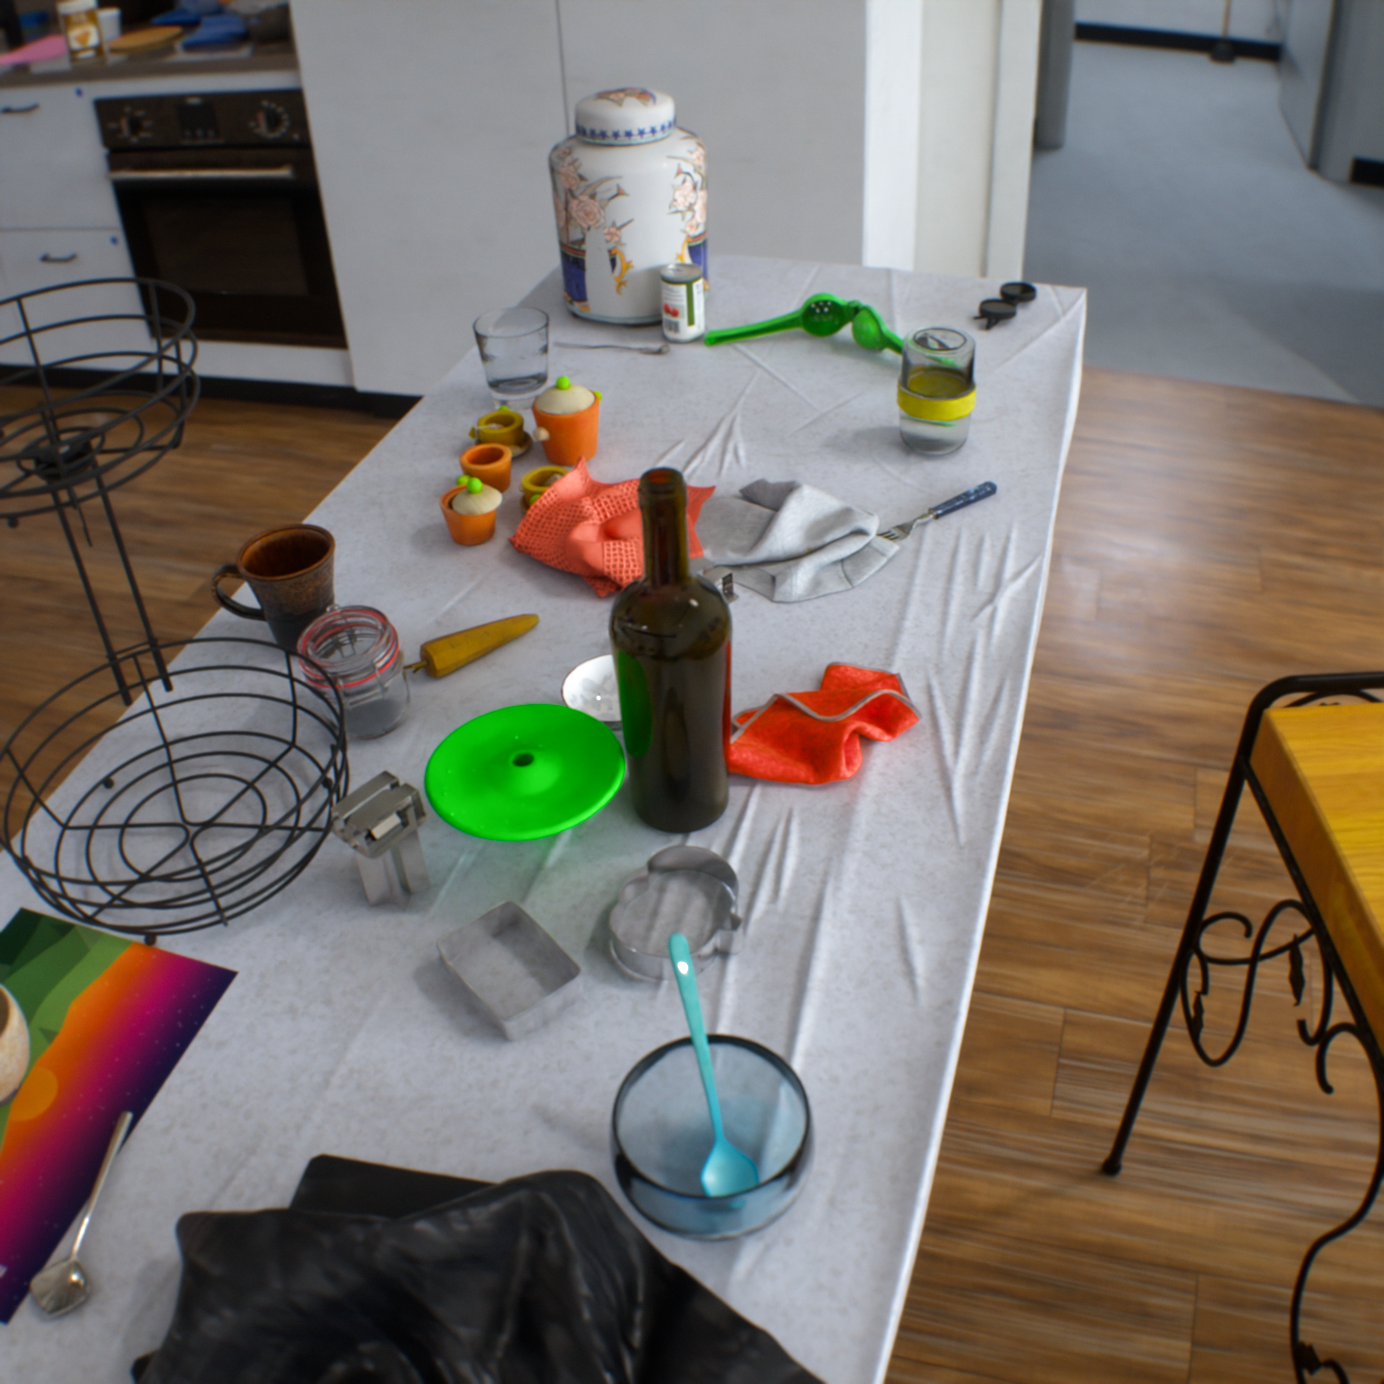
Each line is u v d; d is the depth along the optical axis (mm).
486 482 1420
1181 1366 1393
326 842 1041
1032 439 1488
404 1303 706
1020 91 2888
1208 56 6097
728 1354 681
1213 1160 1600
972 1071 1736
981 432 1504
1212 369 3310
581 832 1037
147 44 2924
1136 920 1919
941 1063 851
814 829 1027
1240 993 1801
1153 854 2020
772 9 2336
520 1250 729
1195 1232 1524
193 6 3117
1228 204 4319
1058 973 1854
